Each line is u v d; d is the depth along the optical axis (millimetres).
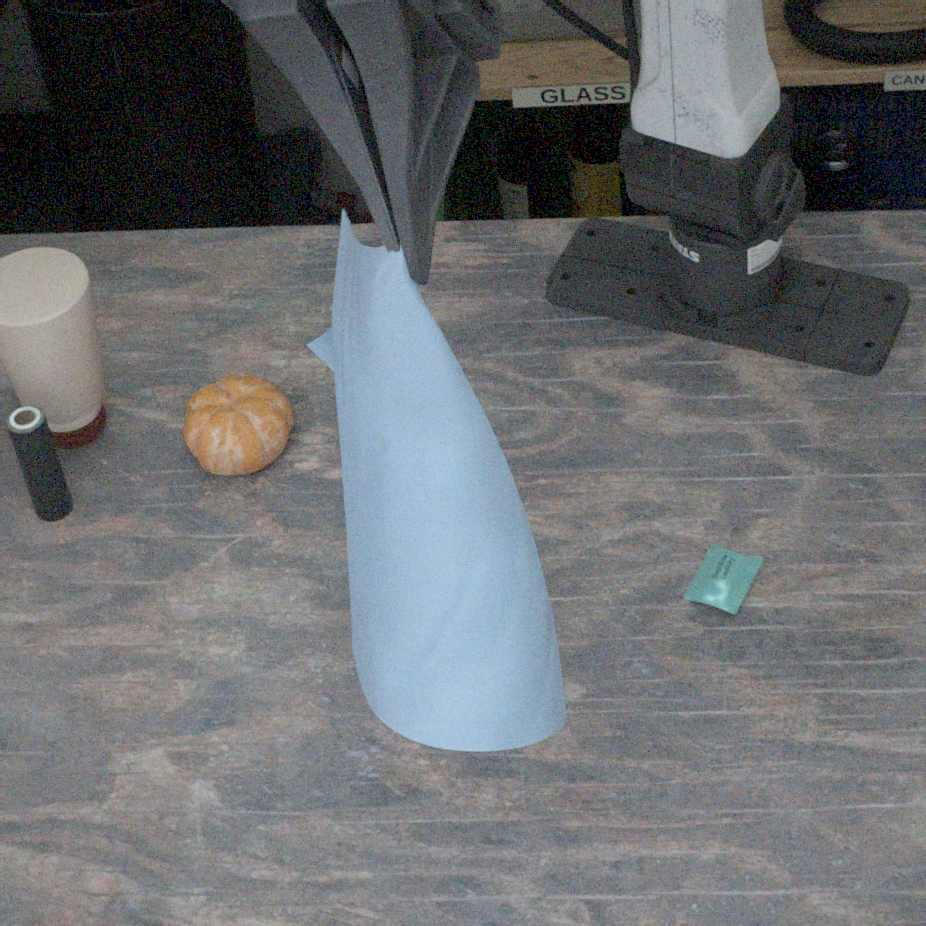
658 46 1115
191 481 1225
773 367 1247
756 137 1149
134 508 1214
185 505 1213
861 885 1012
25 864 1059
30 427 1164
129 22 2112
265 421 1199
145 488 1224
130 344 1306
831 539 1156
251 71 2614
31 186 2598
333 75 739
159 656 1141
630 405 1236
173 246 1363
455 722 840
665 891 1019
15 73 2626
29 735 1113
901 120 2551
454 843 1047
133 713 1117
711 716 1085
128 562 1188
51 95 2241
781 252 1254
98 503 1219
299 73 740
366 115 762
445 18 755
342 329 841
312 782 1079
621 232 1320
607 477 1200
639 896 1019
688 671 1105
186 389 1275
